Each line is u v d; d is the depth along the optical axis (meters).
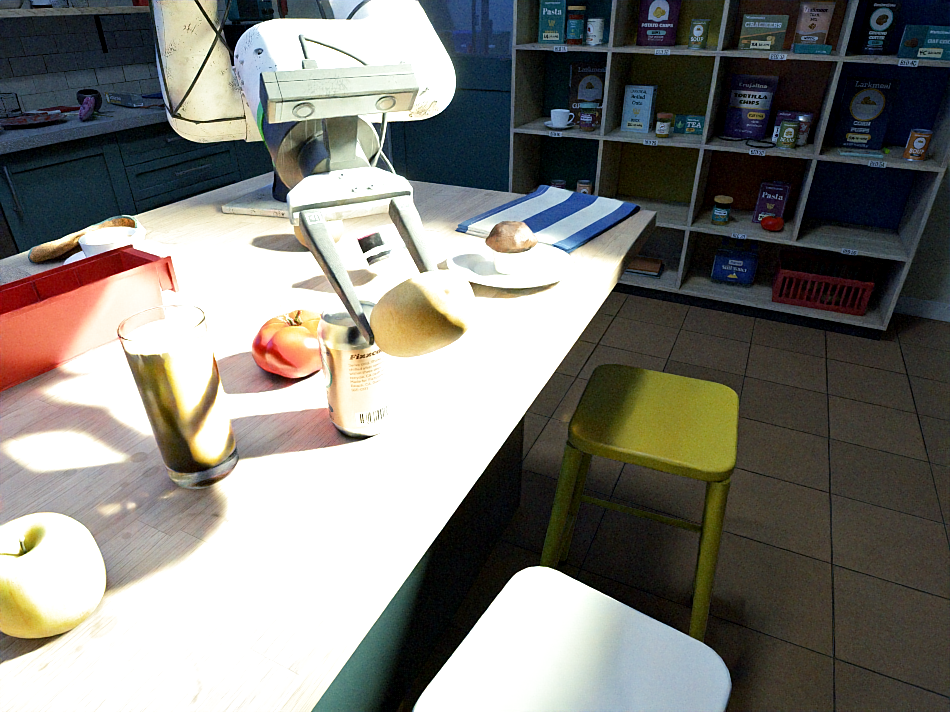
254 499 0.509
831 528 1.683
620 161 3.109
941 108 2.390
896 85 2.346
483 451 0.583
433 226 1.132
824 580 1.530
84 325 0.712
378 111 0.503
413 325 0.411
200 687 0.366
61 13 2.355
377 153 0.584
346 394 0.548
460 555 1.395
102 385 0.663
